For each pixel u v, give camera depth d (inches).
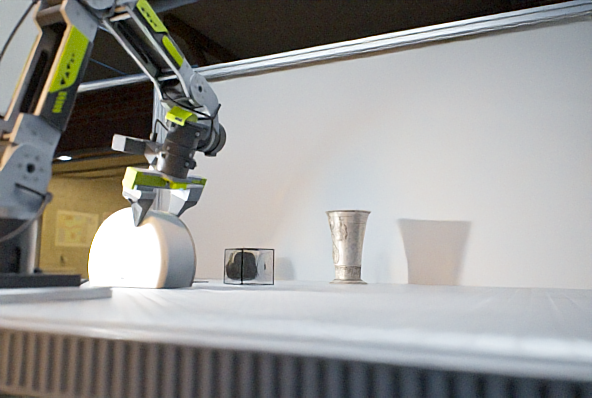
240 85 64.25
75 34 26.12
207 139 37.16
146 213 35.68
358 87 57.62
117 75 199.37
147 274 34.68
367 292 32.92
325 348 10.71
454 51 53.63
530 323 15.35
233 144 63.70
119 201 386.18
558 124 48.77
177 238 35.68
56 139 25.07
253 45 170.37
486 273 49.90
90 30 27.27
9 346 14.01
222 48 171.34
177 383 11.77
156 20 31.73
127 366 12.41
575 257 46.94
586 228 46.84
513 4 142.30
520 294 34.02
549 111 49.22
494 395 8.92
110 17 31.32
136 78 75.77
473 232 50.81
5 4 53.59
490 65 51.97
